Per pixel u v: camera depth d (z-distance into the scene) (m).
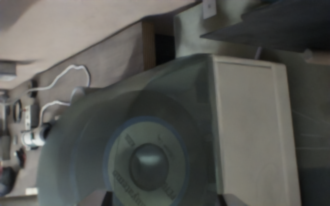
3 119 1.553
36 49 0.991
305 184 0.501
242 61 0.475
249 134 0.463
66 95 1.069
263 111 0.482
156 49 0.802
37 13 0.736
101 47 0.908
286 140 0.497
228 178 0.434
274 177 0.475
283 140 0.495
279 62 0.540
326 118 0.481
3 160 1.481
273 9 0.279
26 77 1.347
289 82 0.526
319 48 0.414
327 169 0.478
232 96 0.457
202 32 0.671
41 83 1.236
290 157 0.497
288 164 0.492
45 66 1.189
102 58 0.902
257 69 0.488
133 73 0.790
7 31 0.835
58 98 1.116
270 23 0.315
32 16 0.751
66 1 0.684
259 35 0.352
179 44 0.722
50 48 0.987
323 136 0.483
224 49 0.627
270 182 0.470
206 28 0.663
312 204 0.493
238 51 0.602
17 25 0.799
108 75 0.876
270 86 0.496
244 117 0.462
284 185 0.483
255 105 0.476
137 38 0.782
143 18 0.792
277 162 0.482
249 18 0.300
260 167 0.464
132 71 0.794
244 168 0.450
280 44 0.391
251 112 0.470
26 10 0.718
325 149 0.481
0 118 1.637
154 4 0.718
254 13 0.287
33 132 1.003
